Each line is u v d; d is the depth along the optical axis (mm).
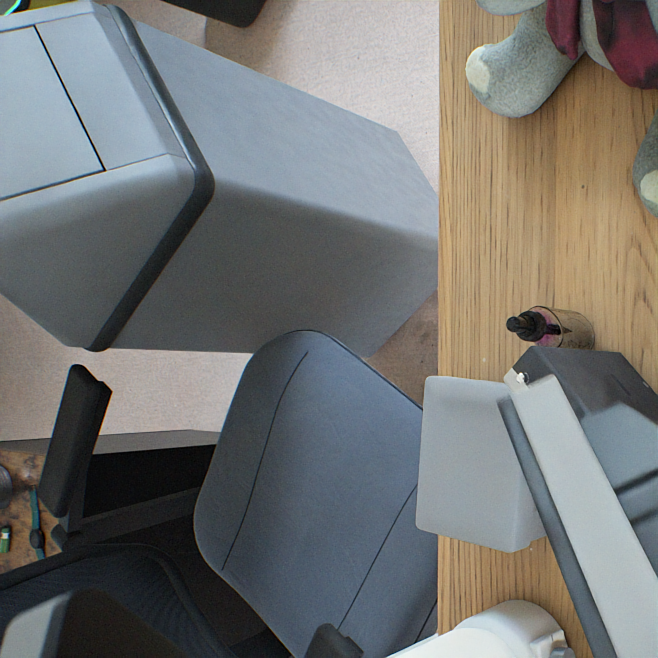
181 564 1502
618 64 462
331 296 1367
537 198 576
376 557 1066
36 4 2050
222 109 1120
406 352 1625
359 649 837
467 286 615
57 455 1065
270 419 1160
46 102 955
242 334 1319
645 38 442
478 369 615
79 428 1034
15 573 1024
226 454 1208
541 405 72
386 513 1051
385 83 1607
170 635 1104
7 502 1374
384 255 1345
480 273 607
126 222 966
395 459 1049
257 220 1093
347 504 1094
